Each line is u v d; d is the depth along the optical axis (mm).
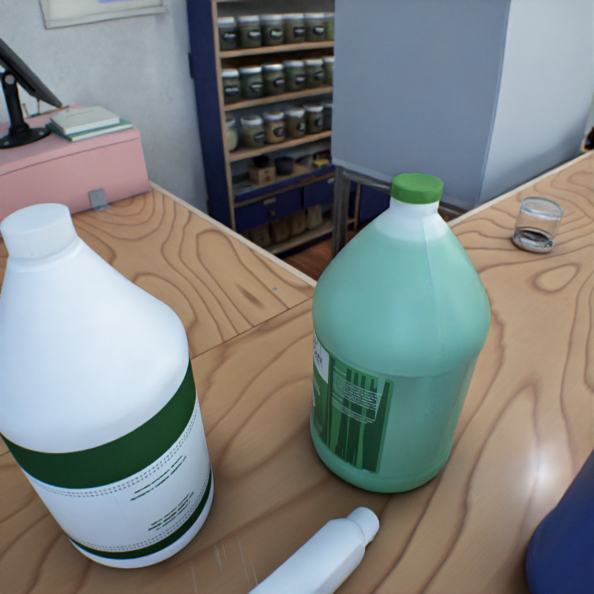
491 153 1216
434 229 331
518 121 1247
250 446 488
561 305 690
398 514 421
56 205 276
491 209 987
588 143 3251
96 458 283
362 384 362
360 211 3023
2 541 390
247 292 734
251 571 379
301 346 621
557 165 1619
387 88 1370
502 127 1197
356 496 438
